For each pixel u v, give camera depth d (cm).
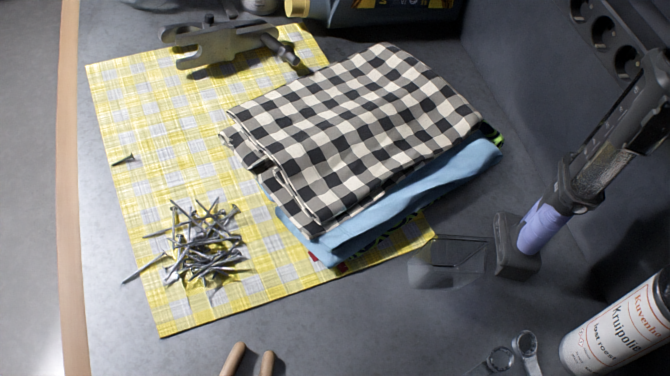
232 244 62.3
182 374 53.3
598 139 47.6
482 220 69.7
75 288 56.7
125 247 60.2
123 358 53.2
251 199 66.1
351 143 68.7
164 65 76.7
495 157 73.8
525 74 75.1
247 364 55.0
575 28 58.4
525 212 71.5
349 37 86.3
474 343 59.8
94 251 59.3
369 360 57.1
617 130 43.6
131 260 59.5
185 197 64.9
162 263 59.6
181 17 83.6
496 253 67.1
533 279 65.7
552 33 67.9
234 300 58.5
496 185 73.4
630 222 59.9
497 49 80.5
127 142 68.1
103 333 54.3
